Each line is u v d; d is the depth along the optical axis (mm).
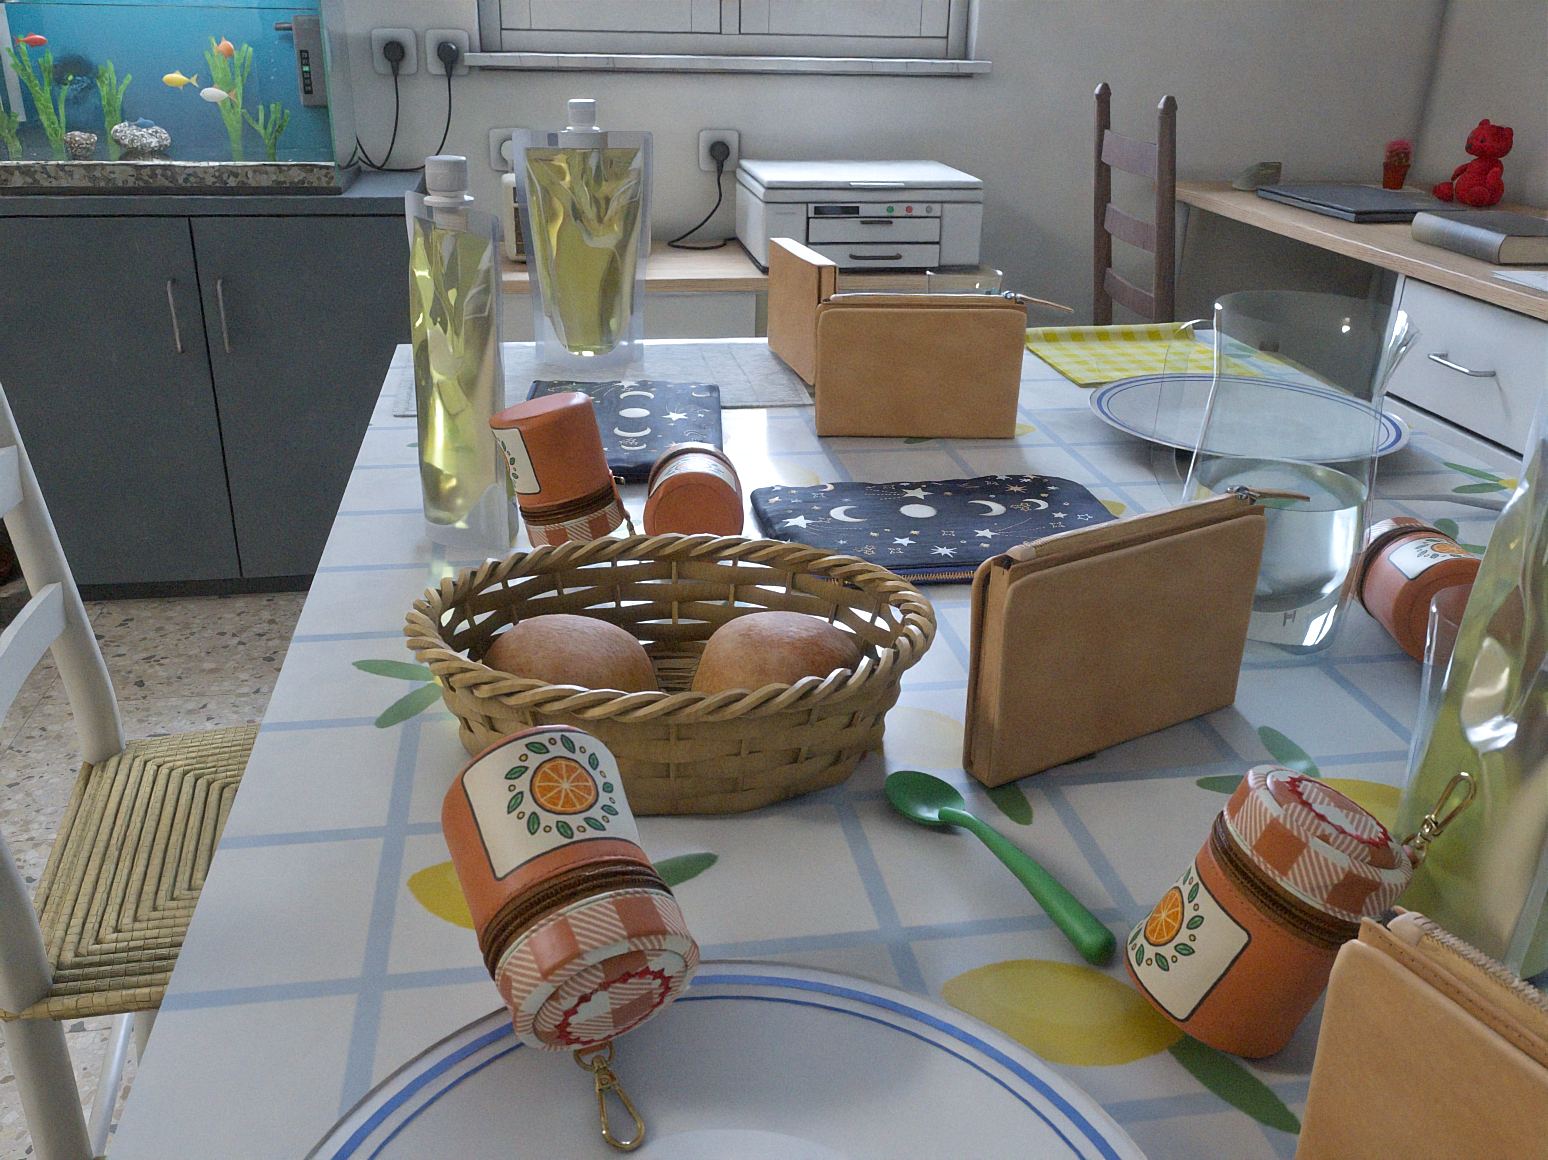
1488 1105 334
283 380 2409
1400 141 2986
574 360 1299
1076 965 515
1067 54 2789
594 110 1231
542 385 1193
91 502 2438
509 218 2468
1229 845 453
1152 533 627
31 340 2311
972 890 557
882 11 2749
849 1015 448
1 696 1009
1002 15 2737
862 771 640
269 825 589
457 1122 406
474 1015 483
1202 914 456
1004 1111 413
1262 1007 449
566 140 1242
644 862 423
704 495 816
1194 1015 457
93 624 2469
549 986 389
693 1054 438
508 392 1220
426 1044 469
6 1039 937
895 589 673
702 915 538
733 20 2707
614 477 851
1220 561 657
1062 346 1421
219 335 2360
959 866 572
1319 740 677
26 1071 945
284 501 2497
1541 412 476
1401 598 721
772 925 533
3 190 2232
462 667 582
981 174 2859
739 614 729
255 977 499
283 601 2579
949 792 612
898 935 529
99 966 960
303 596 2602
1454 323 1991
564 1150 407
